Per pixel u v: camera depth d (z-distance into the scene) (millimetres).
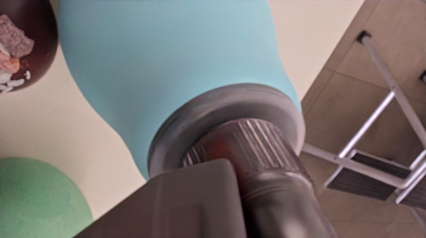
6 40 111
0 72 116
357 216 2118
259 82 84
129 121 89
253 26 97
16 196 141
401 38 1493
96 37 99
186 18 91
